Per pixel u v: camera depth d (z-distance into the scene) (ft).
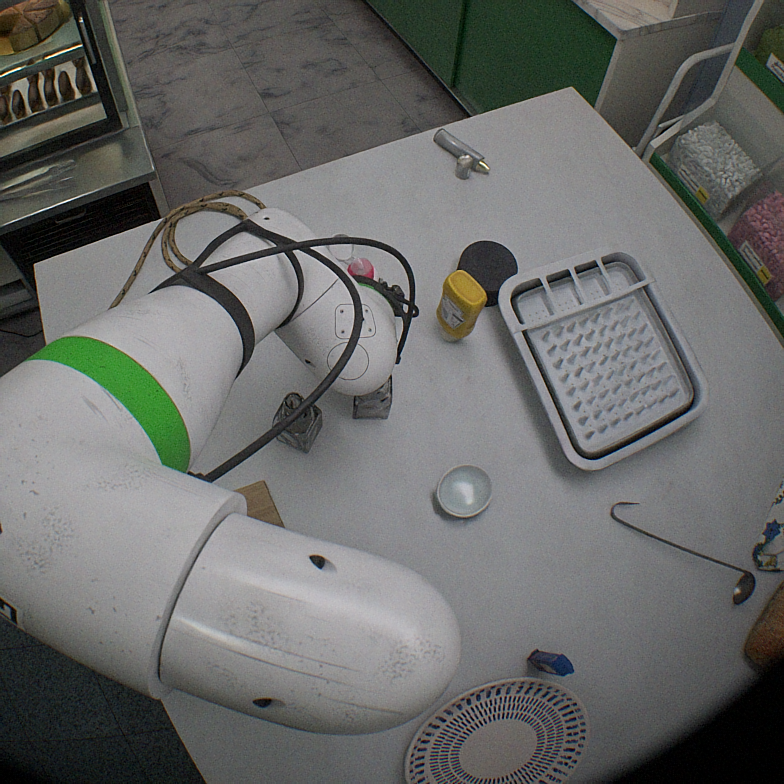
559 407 2.714
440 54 7.428
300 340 2.021
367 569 0.715
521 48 5.881
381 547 2.504
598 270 3.210
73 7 3.693
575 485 2.624
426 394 3.010
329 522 2.595
